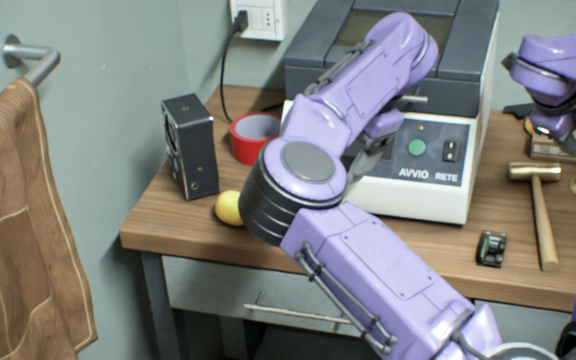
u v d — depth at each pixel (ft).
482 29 4.821
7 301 3.740
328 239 2.850
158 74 5.718
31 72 3.872
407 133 4.691
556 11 5.251
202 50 6.033
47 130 4.521
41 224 4.082
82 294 4.416
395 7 5.079
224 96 5.945
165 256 4.942
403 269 2.859
